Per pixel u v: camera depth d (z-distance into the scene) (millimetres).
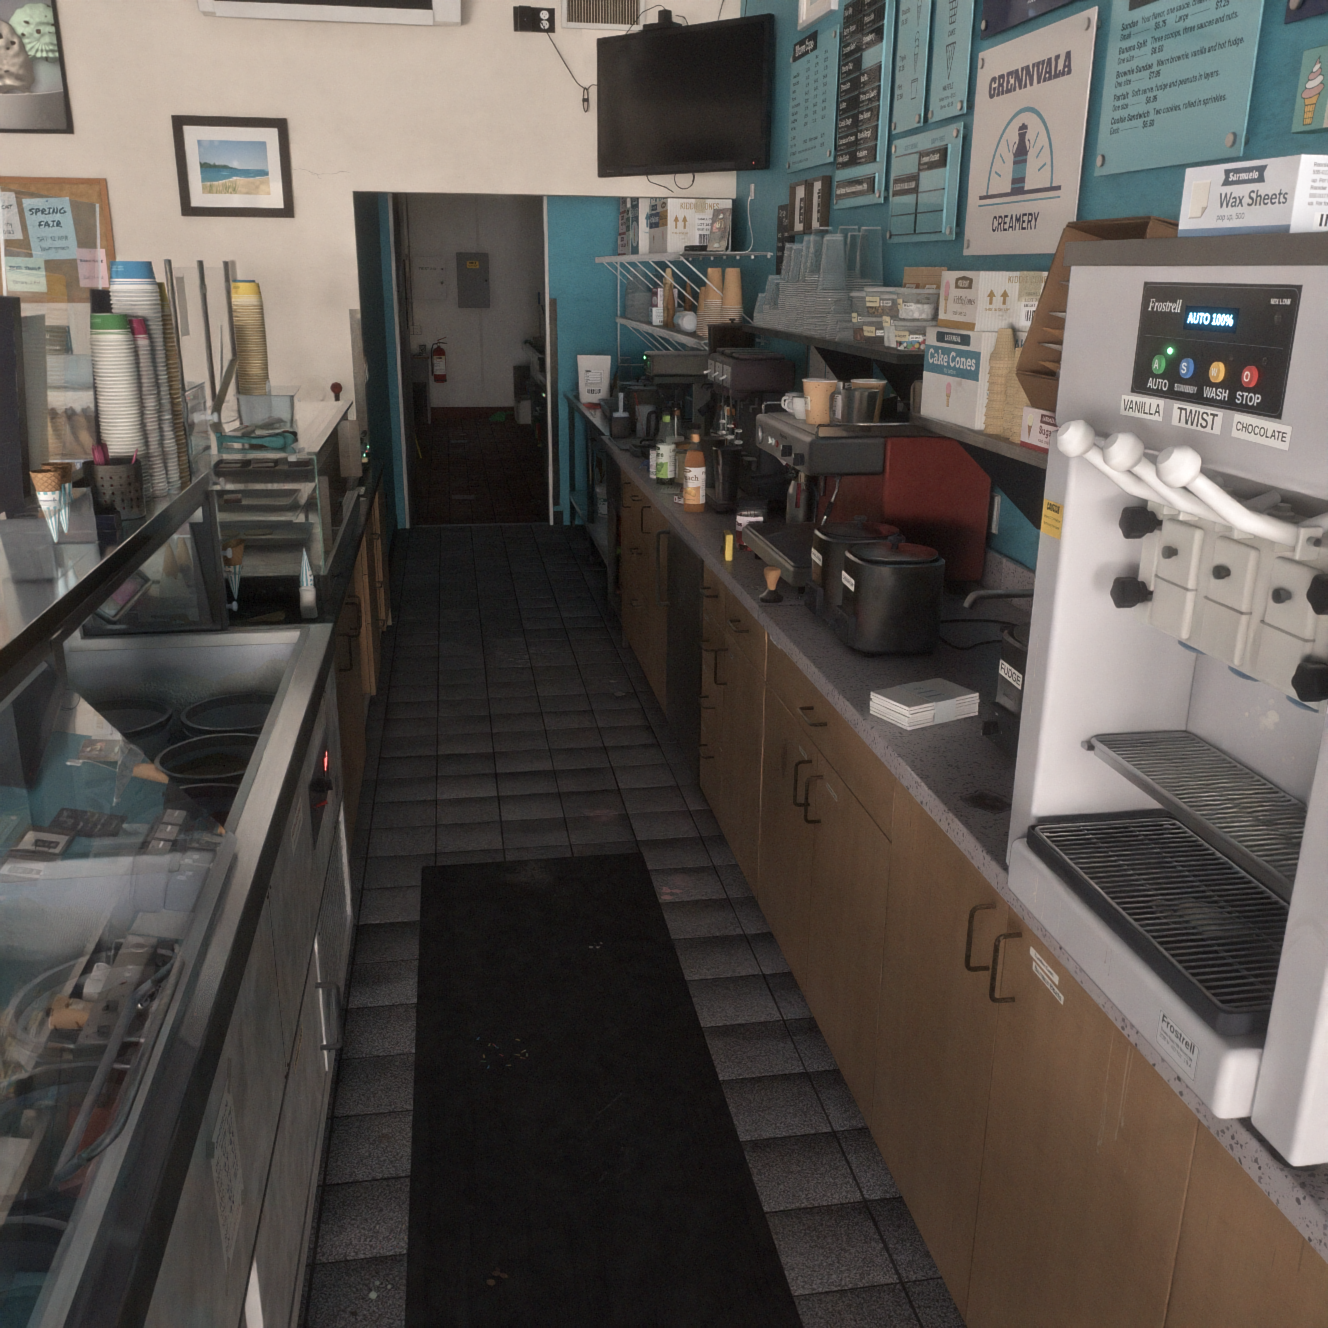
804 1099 2679
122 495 2254
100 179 5414
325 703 2776
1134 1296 1459
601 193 5790
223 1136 1475
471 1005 3001
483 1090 2692
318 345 5788
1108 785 1573
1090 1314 1568
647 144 5476
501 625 6207
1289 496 1281
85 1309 1015
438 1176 2436
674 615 4319
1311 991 1060
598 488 7621
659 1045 2854
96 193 5435
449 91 5553
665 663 4615
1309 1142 1090
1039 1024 1675
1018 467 2881
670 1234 2296
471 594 6791
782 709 2952
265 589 3403
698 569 3853
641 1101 2661
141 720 2873
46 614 1675
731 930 3361
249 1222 1618
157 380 2521
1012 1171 1780
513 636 6024
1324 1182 1127
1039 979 1669
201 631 2895
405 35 5457
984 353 2605
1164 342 1235
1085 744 1537
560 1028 2914
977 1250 1920
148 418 2449
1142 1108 1423
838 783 2533
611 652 5788
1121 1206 1480
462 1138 2544
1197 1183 1320
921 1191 2155
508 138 5652
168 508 2417
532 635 6044
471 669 5523
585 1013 2976
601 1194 2394
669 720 4519
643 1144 2531
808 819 2768
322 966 2513
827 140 4382
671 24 5277
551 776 4368
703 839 3898
